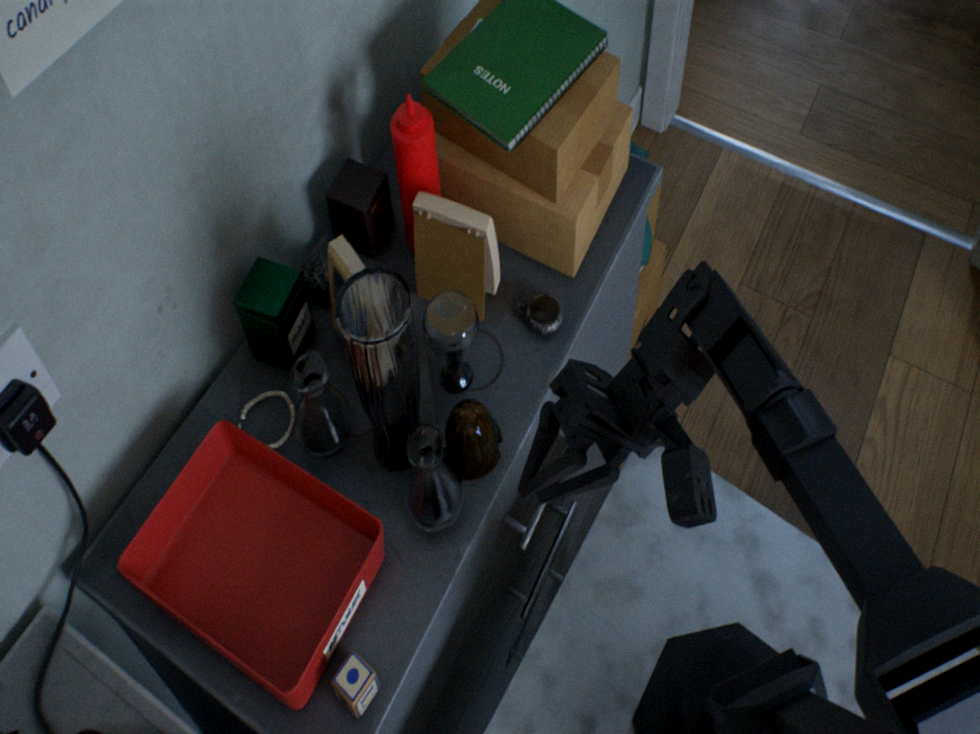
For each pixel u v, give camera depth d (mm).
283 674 870
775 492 1867
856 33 2602
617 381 714
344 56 1120
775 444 591
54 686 878
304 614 900
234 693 866
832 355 2038
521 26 1097
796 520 1834
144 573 923
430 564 925
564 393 686
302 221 1146
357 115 1186
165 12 843
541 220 1077
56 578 949
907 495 1855
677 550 999
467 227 1015
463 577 985
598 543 1006
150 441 1014
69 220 817
